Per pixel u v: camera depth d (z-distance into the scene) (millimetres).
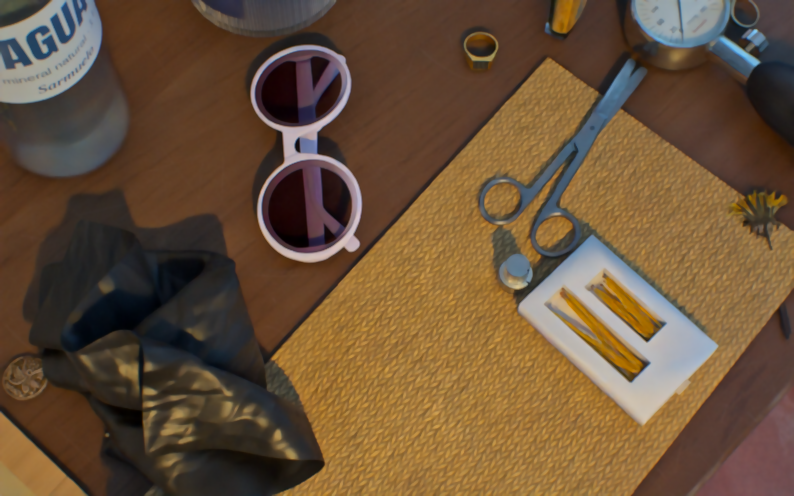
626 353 773
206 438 727
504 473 760
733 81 858
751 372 788
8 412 772
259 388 723
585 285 785
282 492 754
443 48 862
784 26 873
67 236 811
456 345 787
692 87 856
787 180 833
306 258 796
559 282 785
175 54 857
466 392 776
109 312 738
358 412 771
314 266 807
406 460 762
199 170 828
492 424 770
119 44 859
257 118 842
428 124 843
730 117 848
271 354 787
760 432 1517
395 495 754
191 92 848
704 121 847
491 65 856
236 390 714
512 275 778
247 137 837
